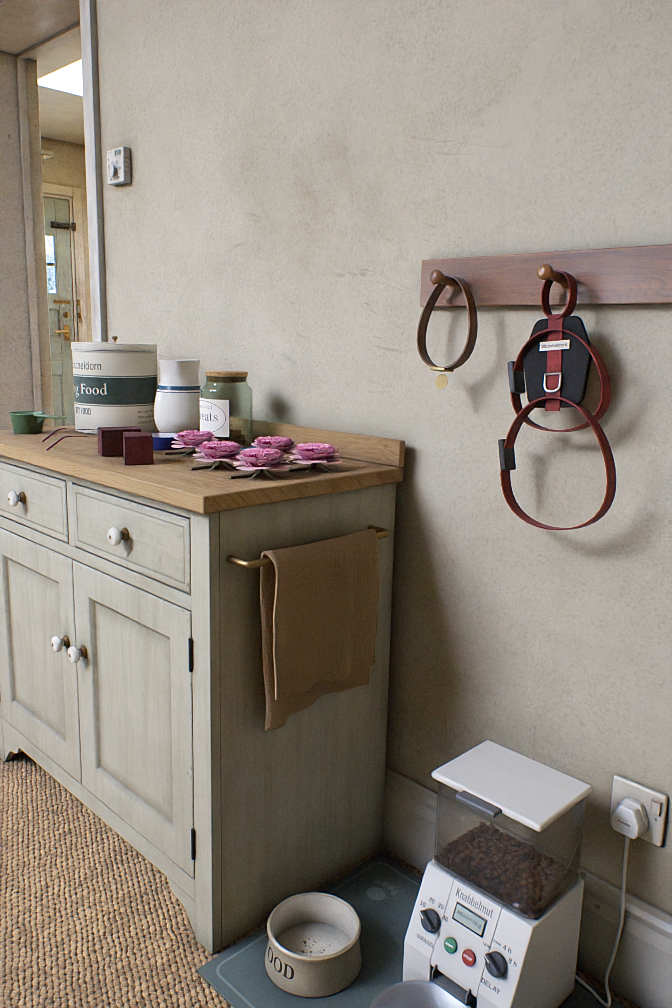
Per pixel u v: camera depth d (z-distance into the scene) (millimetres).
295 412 1710
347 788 1543
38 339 3090
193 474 1350
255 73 1668
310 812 1478
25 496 1663
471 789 1201
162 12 1866
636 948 1265
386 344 1505
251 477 1326
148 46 1922
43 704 1742
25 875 1543
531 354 1223
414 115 1394
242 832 1361
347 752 1526
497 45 1264
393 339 1491
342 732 1506
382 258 1486
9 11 2487
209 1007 1251
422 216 1409
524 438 1318
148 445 1430
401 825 1607
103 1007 1247
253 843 1384
